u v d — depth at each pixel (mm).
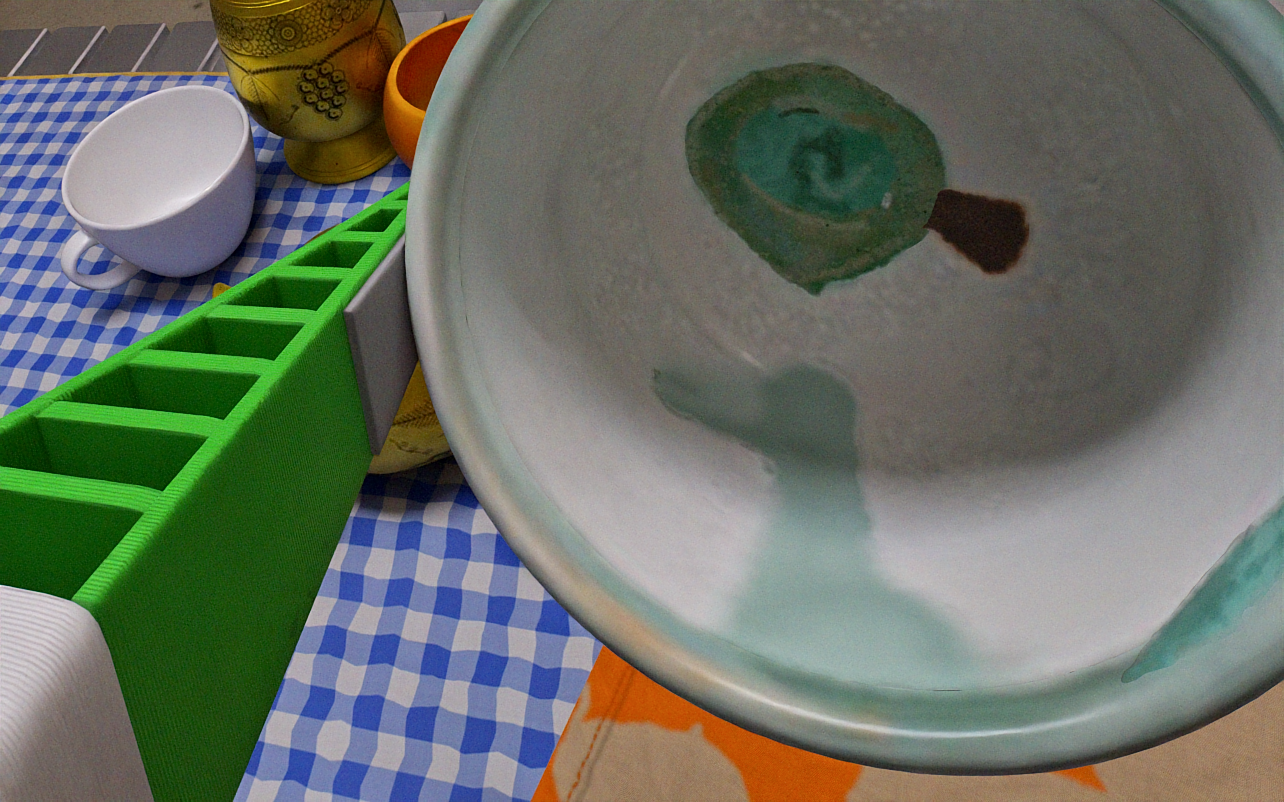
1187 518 100
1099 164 137
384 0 524
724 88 160
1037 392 138
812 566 122
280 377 93
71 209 500
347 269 113
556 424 126
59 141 655
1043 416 135
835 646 108
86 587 70
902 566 121
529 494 114
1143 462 114
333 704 357
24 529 84
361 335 107
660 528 122
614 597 108
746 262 159
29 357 520
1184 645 88
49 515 82
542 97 136
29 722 63
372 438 110
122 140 557
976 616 108
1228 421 103
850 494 138
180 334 105
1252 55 84
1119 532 108
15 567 85
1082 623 99
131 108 556
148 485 91
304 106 513
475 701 346
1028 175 143
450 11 846
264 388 92
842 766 305
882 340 150
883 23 150
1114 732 88
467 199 122
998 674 98
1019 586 110
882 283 151
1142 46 112
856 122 152
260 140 602
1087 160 138
